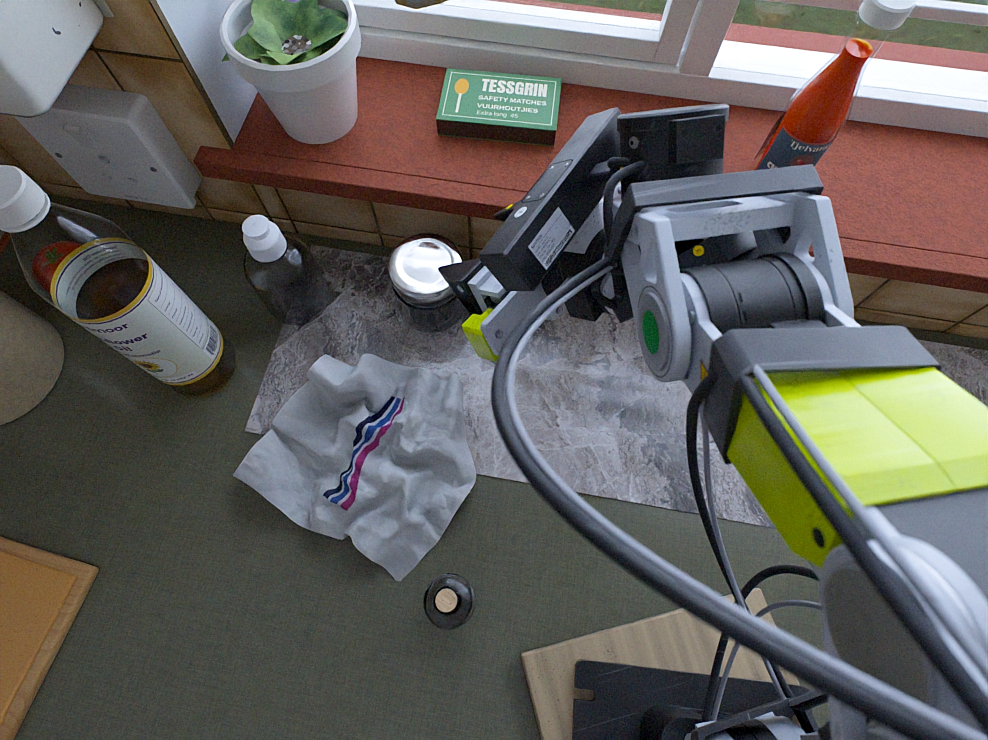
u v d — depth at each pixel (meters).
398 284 0.532
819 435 0.181
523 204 0.336
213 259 0.639
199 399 0.574
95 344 0.598
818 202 0.255
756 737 0.319
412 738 0.460
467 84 0.547
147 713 0.468
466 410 0.566
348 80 0.500
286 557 0.515
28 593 0.491
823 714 0.466
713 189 0.268
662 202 0.267
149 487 0.540
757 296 0.246
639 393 0.572
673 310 0.246
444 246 0.548
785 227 0.297
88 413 0.569
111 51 0.463
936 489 0.163
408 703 0.470
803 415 0.189
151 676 0.478
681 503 0.530
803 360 0.201
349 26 0.466
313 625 0.493
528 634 0.489
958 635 0.121
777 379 0.205
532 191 0.341
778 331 0.212
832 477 0.154
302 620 0.494
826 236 0.253
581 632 0.490
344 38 0.461
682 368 0.254
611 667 0.456
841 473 0.168
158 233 0.653
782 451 0.169
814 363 0.200
